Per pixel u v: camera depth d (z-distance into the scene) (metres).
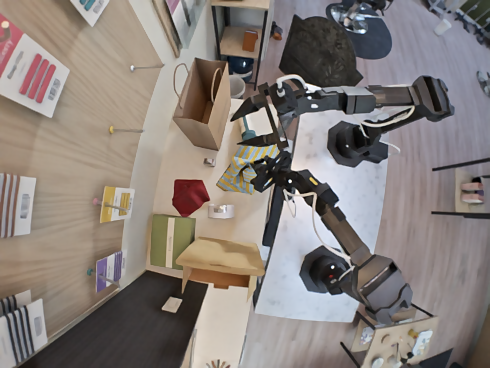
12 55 0.117
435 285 1.443
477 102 1.769
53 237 0.249
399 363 0.894
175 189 0.726
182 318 0.435
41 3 0.137
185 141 0.755
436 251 1.498
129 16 0.331
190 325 0.412
